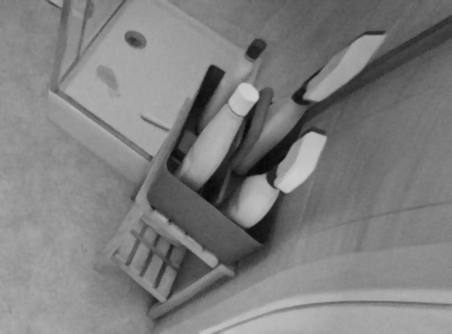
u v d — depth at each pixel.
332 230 0.500
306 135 0.510
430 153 0.497
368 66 0.678
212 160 0.580
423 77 0.607
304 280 0.475
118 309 1.087
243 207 0.582
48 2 1.743
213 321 0.674
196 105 0.871
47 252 1.154
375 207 0.482
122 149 1.215
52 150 1.341
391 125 0.568
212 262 0.701
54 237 1.180
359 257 0.440
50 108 1.350
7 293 1.085
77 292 1.102
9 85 1.475
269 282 0.543
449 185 0.456
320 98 0.590
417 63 0.641
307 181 0.617
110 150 1.267
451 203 0.441
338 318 0.451
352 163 0.561
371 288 0.411
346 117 0.654
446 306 0.392
